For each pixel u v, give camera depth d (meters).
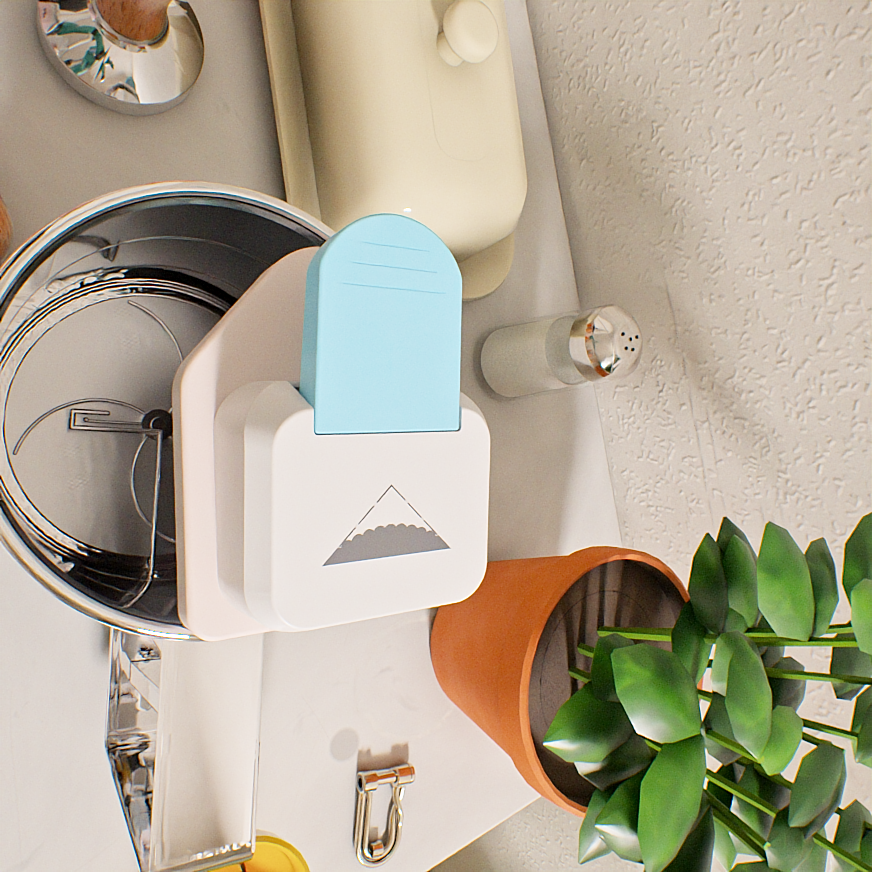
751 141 0.308
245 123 0.299
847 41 0.269
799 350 0.309
